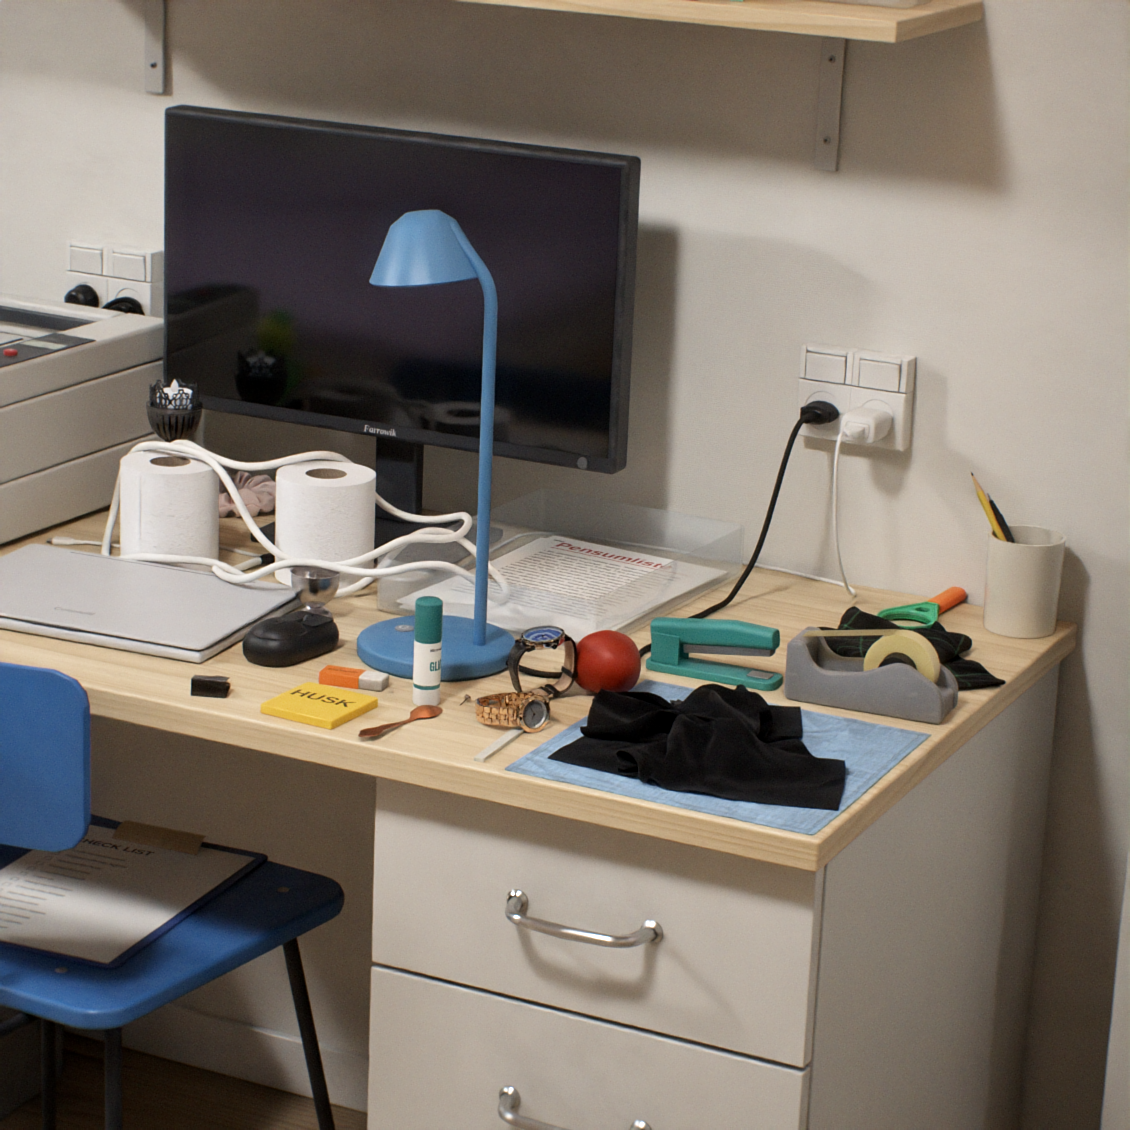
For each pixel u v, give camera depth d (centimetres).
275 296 326.2
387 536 325.3
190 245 329.3
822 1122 265.4
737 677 286.5
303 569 301.6
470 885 269.8
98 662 285.8
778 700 283.1
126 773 369.1
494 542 329.1
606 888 263.6
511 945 269.3
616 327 310.0
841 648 291.4
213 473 312.5
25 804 273.3
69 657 286.9
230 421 350.5
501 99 325.4
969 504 312.5
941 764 279.6
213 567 307.7
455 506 339.8
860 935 266.5
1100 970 318.2
